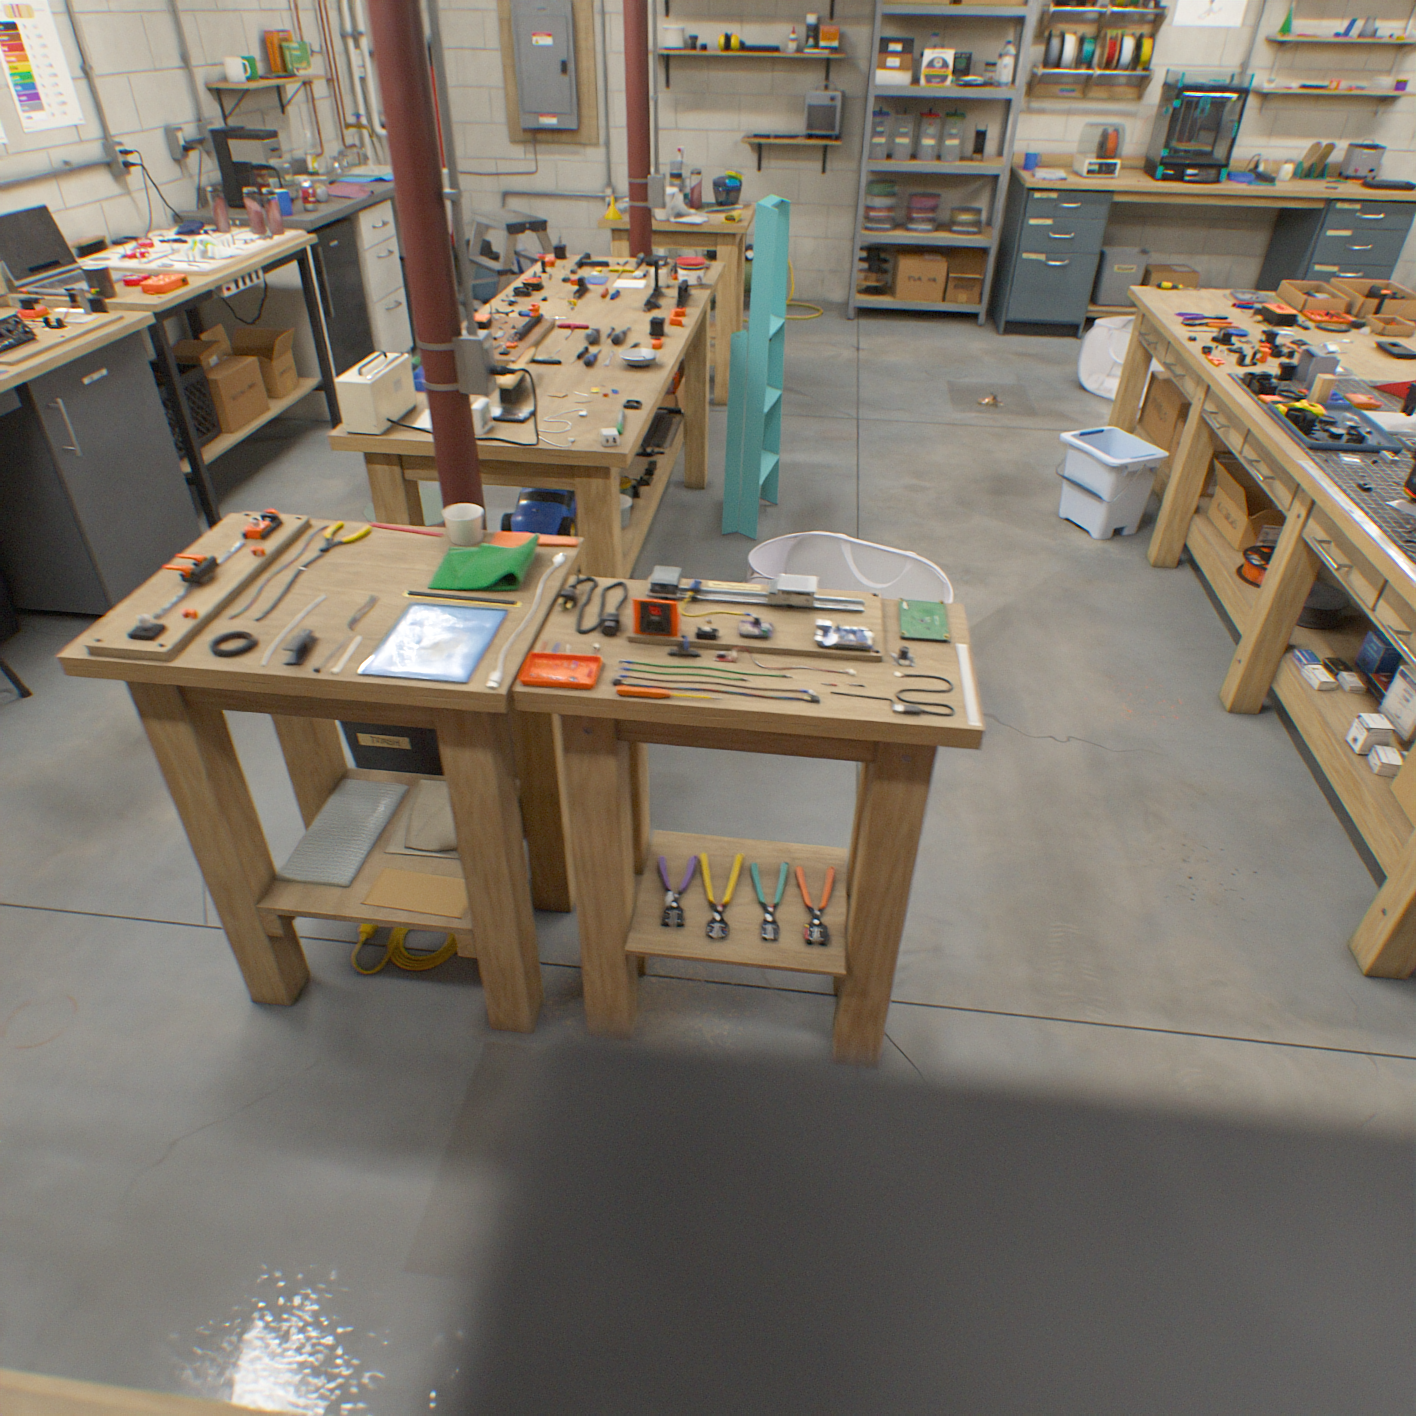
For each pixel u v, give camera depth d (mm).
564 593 1632
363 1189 1736
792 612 1622
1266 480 2825
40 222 3452
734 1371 118
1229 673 2954
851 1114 145
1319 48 5756
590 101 6347
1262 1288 127
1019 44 5909
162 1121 1834
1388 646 2647
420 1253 1648
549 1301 124
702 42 6106
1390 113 5891
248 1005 2047
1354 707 2605
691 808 2564
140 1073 1915
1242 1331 122
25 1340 1534
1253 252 6397
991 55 5966
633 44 3517
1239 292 4044
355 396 2220
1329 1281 127
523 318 3048
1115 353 5976
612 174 6592
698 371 3943
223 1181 1744
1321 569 3244
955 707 1431
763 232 3277
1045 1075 1941
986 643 3246
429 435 2280
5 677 3004
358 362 4961
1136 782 2677
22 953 2148
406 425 2300
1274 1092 1918
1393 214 5614
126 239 4010
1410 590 2024
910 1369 118
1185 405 3925
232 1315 1568
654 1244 130
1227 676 2966
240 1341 1538
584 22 6106
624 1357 119
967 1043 1998
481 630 1578
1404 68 5761
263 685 1489
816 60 6088
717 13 6012
